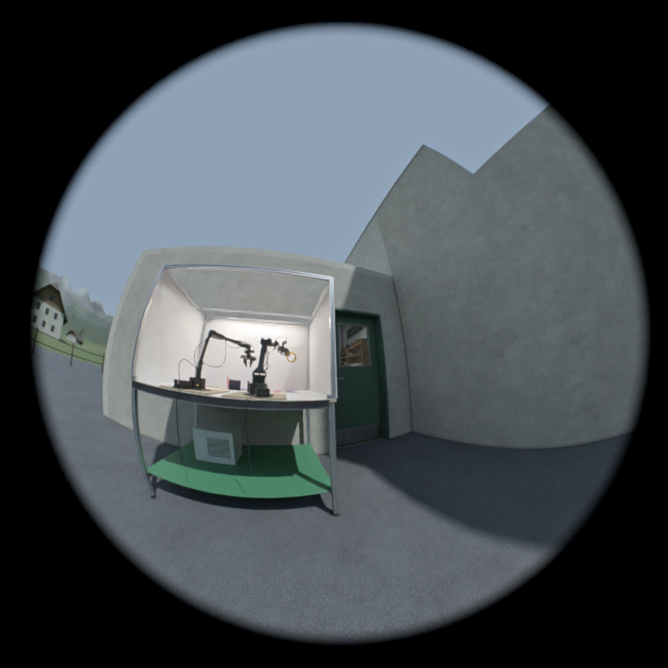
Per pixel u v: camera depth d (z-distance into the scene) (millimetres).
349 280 2762
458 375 1717
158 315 759
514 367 1037
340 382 2309
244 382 1633
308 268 2526
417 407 2307
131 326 1110
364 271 2978
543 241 600
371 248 4171
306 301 2333
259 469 925
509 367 1093
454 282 1843
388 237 3384
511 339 1102
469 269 1599
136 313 1189
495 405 1164
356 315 2709
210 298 1794
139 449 313
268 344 1152
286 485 772
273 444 1588
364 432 2189
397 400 2392
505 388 1096
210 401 642
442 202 1827
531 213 614
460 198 1492
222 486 576
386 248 3468
